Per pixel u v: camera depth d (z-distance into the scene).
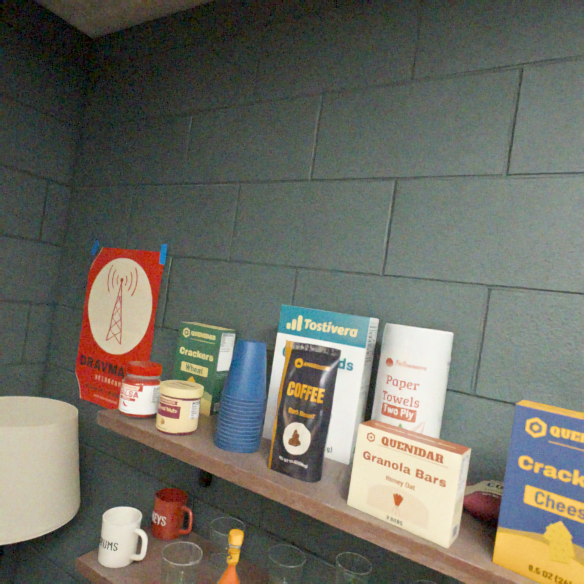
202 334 1.064
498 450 0.777
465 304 0.823
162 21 1.330
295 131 1.050
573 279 0.738
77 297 1.450
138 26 1.388
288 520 0.983
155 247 1.273
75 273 1.465
